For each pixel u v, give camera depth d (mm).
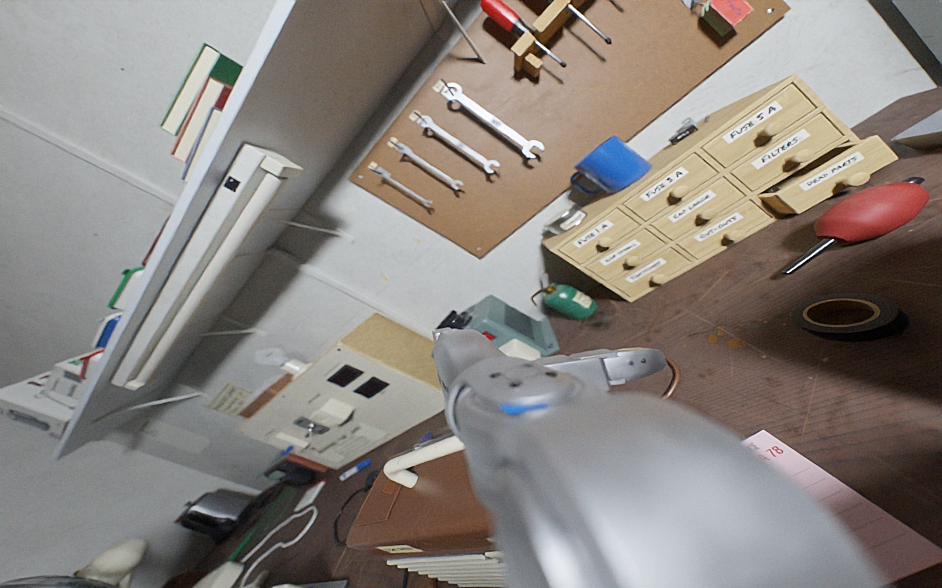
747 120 348
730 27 399
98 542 986
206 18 469
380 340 653
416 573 337
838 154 369
